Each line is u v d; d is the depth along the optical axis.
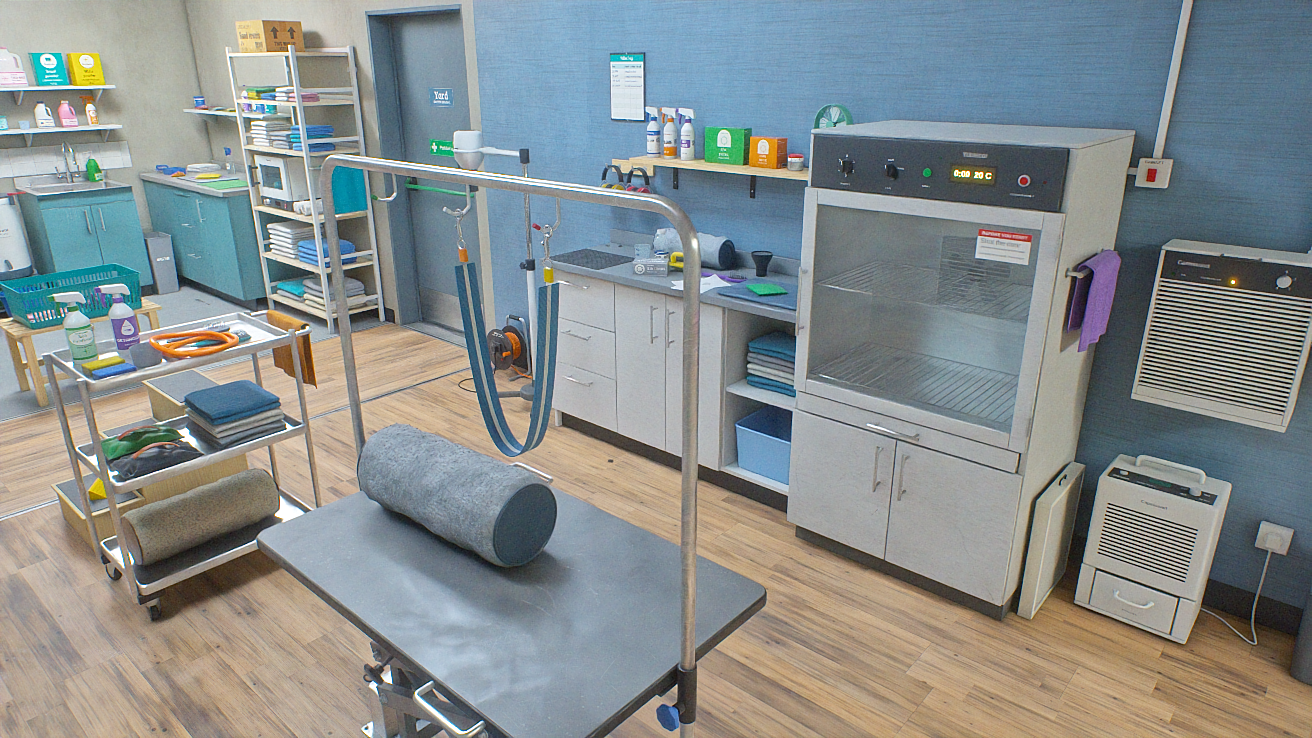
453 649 1.498
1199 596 2.631
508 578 1.704
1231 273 2.381
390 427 1.945
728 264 3.704
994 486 2.594
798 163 3.321
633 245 4.177
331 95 5.690
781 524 3.350
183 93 7.020
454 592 1.660
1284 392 2.380
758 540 3.239
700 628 1.551
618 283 3.670
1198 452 2.742
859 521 2.968
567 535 1.858
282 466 3.851
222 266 6.269
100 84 6.429
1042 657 2.597
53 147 6.423
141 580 2.776
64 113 6.319
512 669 1.448
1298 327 2.311
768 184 3.579
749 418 3.578
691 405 1.260
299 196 5.780
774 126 3.486
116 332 2.748
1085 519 3.046
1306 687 2.468
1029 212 2.311
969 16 2.865
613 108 4.043
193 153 7.180
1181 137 2.550
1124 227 2.717
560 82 4.248
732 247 3.666
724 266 3.696
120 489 2.571
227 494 2.983
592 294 3.801
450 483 1.740
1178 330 2.521
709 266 3.717
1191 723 2.337
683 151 3.673
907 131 2.621
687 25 3.644
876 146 2.563
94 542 2.897
